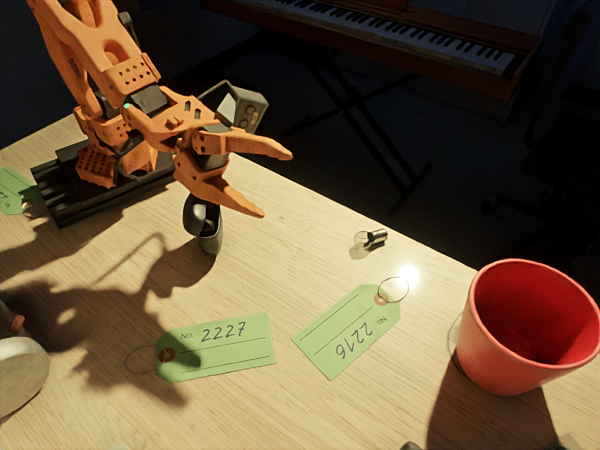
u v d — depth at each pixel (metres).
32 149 0.653
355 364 0.407
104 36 0.387
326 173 2.033
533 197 1.909
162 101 0.408
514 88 1.223
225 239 0.520
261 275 0.481
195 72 2.472
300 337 0.426
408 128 2.299
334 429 0.365
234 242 0.517
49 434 0.362
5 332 0.359
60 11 0.366
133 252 0.506
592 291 1.012
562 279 0.362
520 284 0.387
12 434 0.362
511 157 2.117
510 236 1.743
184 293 0.465
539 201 1.891
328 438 0.360
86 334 0.430
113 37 0.392
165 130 0.382
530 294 0.388
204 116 0.401
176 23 2.360
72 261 0.497
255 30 2.924
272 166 2.072
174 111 0.395
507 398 0.382
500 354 0.319
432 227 1.781
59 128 0.693
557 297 0.370
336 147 2.179
